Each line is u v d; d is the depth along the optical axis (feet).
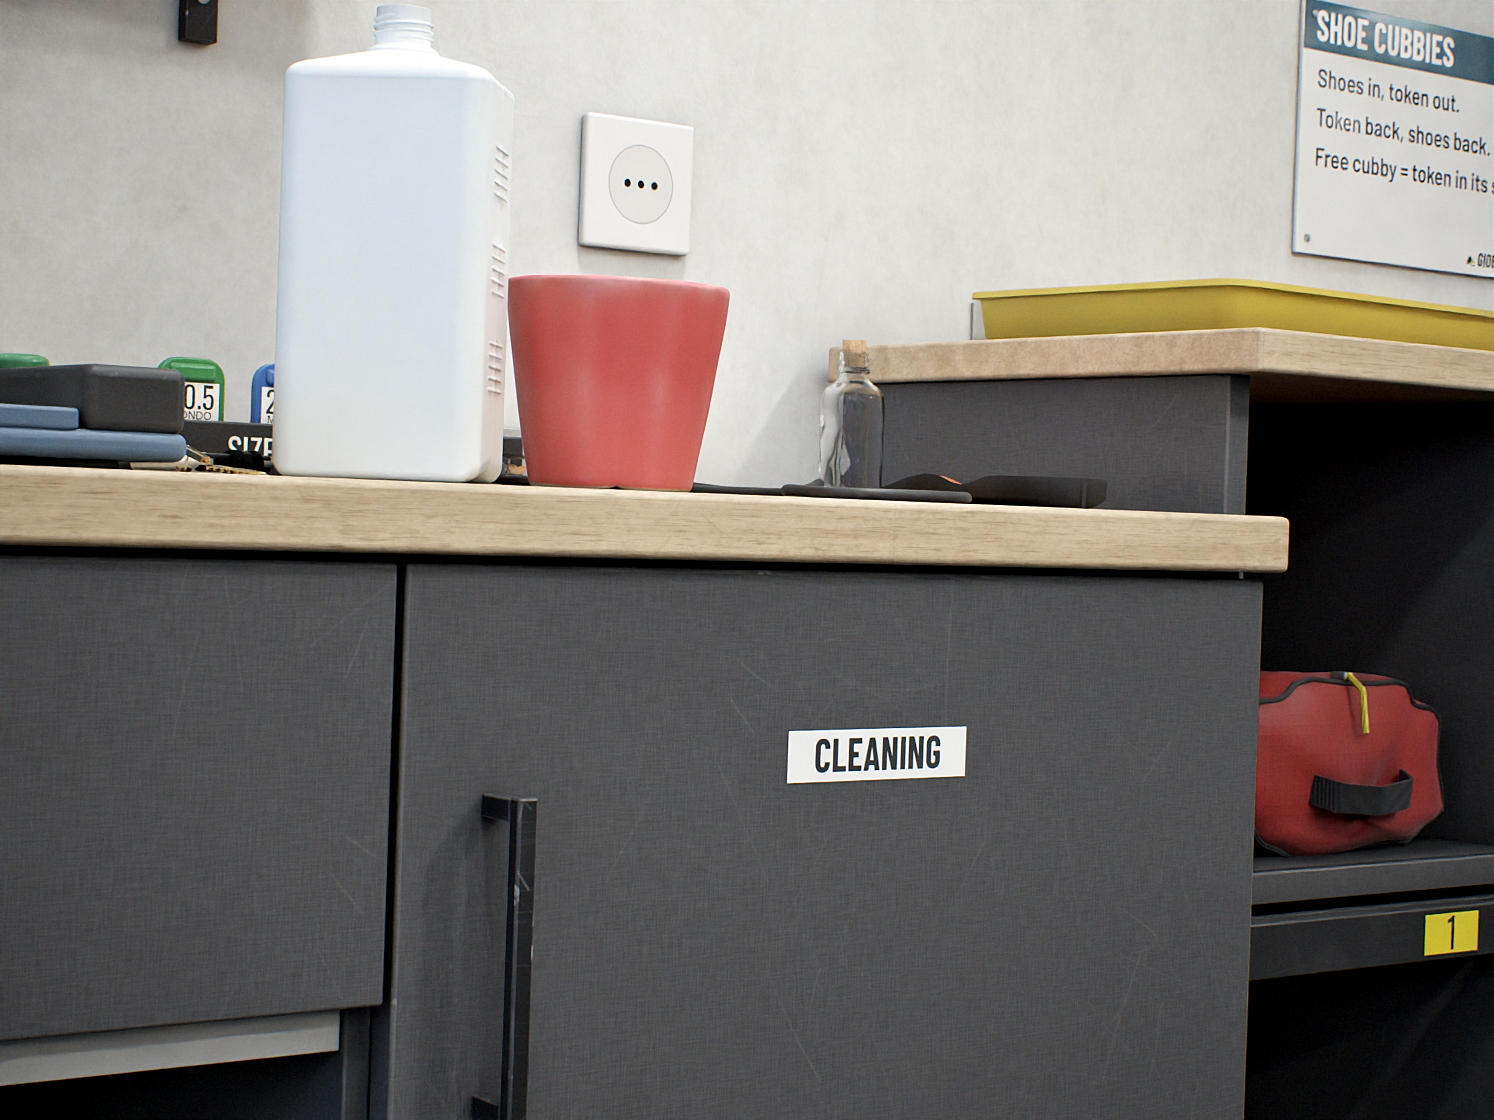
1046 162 6.418
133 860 3.442
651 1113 3.949
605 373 3.992
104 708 3.412
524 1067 3.695
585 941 3.869
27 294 4.891
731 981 4.032
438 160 3.785
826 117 6.007
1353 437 6.025
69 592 3.380
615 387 3.996
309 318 3.803
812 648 4.109
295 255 3.804
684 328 4.019
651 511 3.879
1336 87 7.013
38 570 3.354
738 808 4.031
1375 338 5.546
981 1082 4.346
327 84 3.799
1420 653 5.862
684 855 3.972
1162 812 4.582
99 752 3.410
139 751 3.443
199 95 5.086
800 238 5.972
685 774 3.969
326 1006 3.617
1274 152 6.902
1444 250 7.298
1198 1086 4.655
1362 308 5.503
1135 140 6.597
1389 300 5.530
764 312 5.916
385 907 3.670
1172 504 5.143
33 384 3.628
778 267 5.937
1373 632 5.967
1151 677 4.557
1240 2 6.810
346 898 3.631
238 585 3.521
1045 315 5.625
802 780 4.102
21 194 4.879
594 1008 3.882
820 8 5.988
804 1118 4.124
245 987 3.543
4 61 4.853
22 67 4.874
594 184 5.600
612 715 3.887
